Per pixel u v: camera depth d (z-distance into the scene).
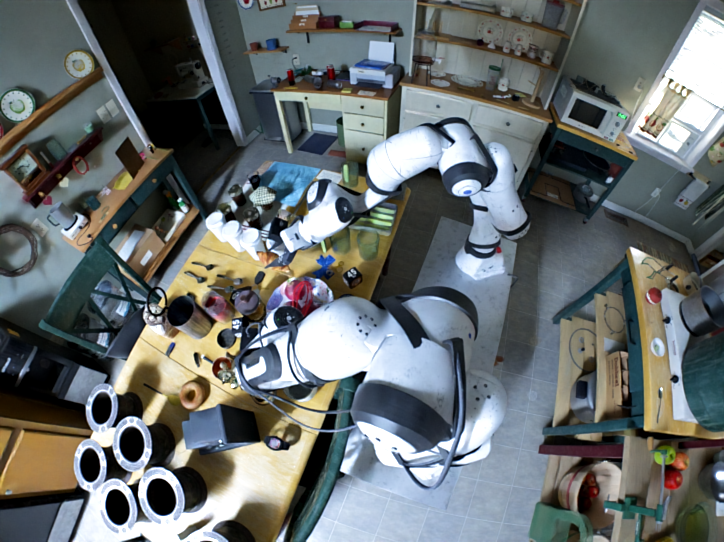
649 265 0.965
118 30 1.932
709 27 0.779
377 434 0.243
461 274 1.120
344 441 0.586
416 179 2.489
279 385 0.557
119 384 0.817
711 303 0.699
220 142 2.960
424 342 0.283
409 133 0.574
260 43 2.181
